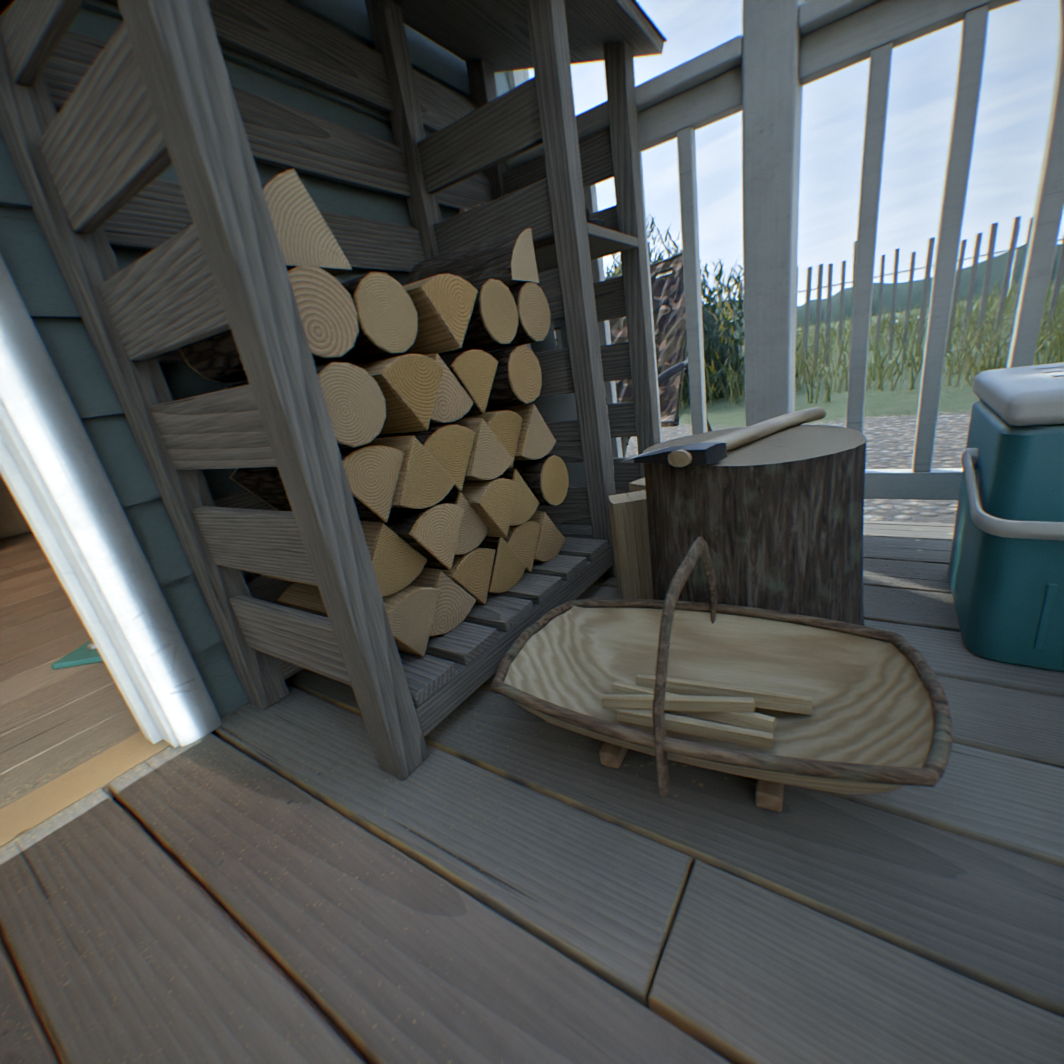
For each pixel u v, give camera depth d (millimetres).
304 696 797
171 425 612
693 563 515
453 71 1084
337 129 844
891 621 760
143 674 681
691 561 508
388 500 617
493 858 481
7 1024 404
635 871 449
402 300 622
